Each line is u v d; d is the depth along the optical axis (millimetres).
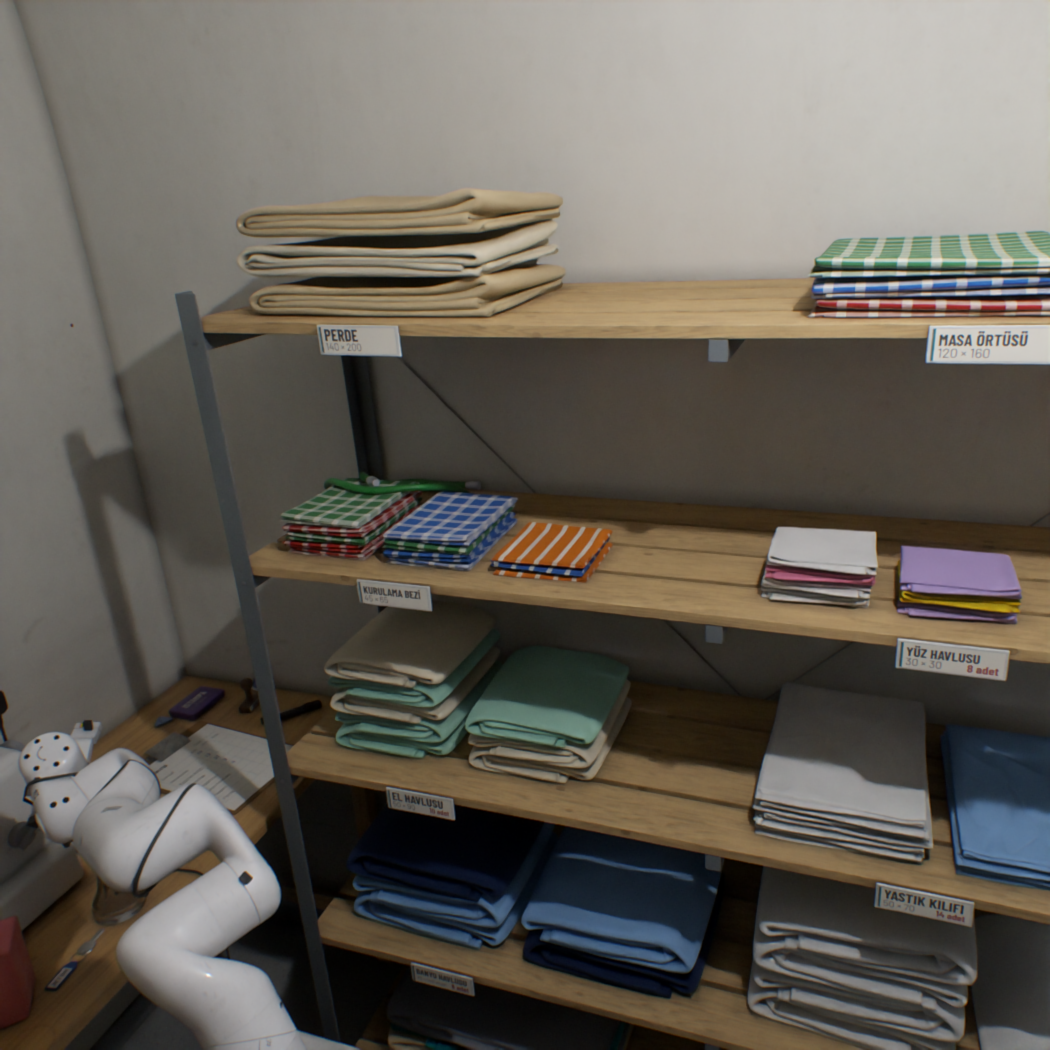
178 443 2042
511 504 1578
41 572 1888
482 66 1524
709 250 1511
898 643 1175
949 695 1661
